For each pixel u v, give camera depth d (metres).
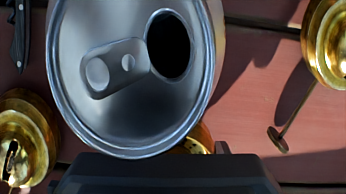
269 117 0.255
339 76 0.203
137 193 0.149
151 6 0.107
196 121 0.116
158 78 0.114
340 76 0.201
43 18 0.229
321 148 0.265
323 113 0.255
